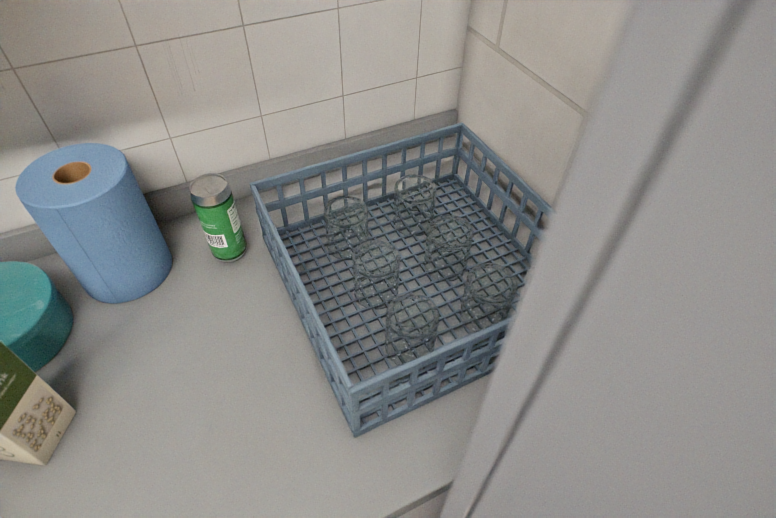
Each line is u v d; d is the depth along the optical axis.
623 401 0.140
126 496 0.573
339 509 0.567
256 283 0.784
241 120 0.821
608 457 0.156
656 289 0.116
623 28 0.101
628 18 0.099
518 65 0.805
